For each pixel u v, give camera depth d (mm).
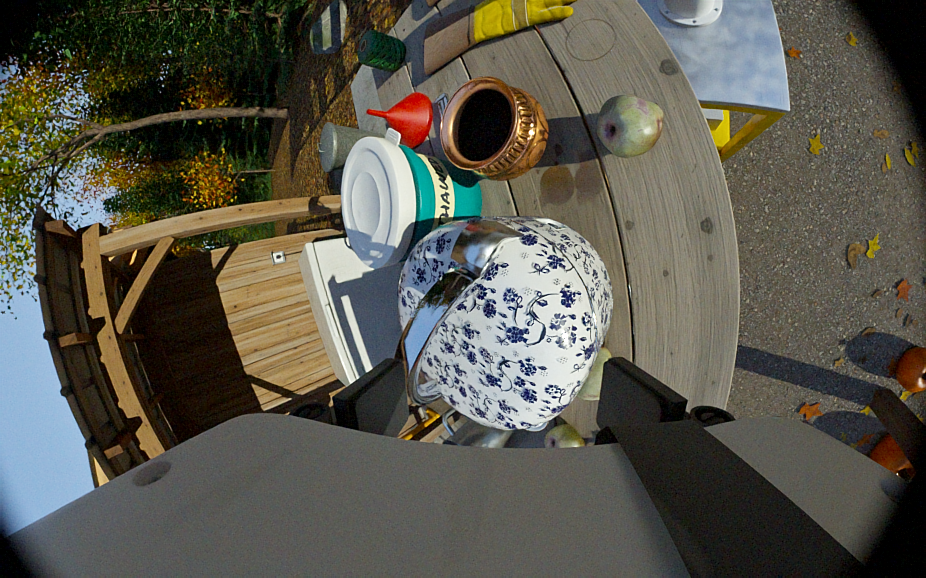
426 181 289
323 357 2073
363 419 61
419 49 379
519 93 205
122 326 493
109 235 441
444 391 257
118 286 820
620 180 234
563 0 163
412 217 283
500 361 179
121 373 452
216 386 1384
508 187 359
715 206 158
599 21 158
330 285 1562
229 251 1572
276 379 1749
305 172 4079
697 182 166
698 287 194
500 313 166
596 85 206
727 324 170
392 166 252
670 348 232
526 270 155
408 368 171
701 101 196
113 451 284
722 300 172
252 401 1571
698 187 167
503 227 171
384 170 272
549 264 156
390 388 80
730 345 169
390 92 491
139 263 1037
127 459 377
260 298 1740
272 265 1832
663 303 231
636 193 224
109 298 456
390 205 282
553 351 150
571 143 262
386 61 403
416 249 238
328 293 1548
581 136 249
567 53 209
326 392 2041
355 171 331
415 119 417
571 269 165
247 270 1676
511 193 363
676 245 205
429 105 408
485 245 150
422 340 160
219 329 1463
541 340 151
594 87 209
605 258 278
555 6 176
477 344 193
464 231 161
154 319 1082
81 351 329
